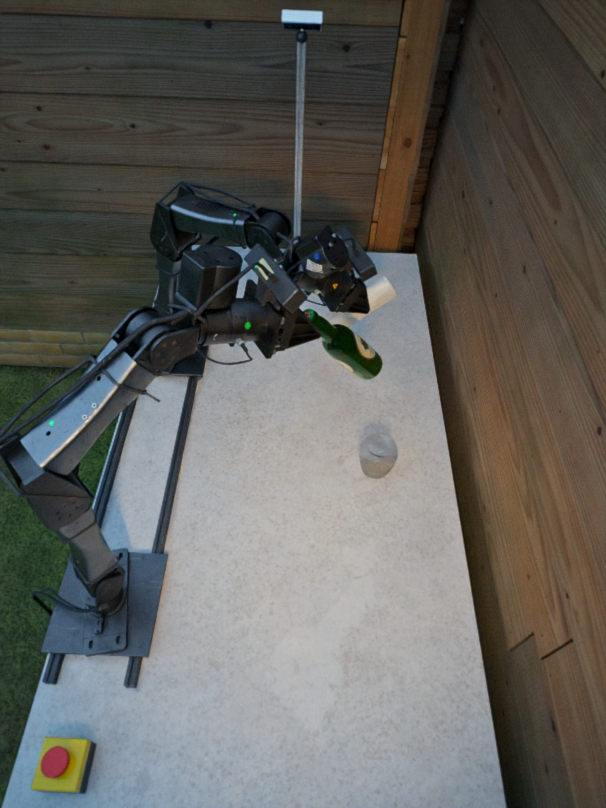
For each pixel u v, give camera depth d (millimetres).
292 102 1538
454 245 1482
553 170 907
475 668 985
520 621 969
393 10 1360
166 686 956
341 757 896
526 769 928
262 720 927
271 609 1042
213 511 1167
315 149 1638
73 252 1953
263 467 1238
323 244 906
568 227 847
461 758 899
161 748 898
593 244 774
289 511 1171
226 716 929
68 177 1733
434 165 1746
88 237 1904
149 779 872
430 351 1478
